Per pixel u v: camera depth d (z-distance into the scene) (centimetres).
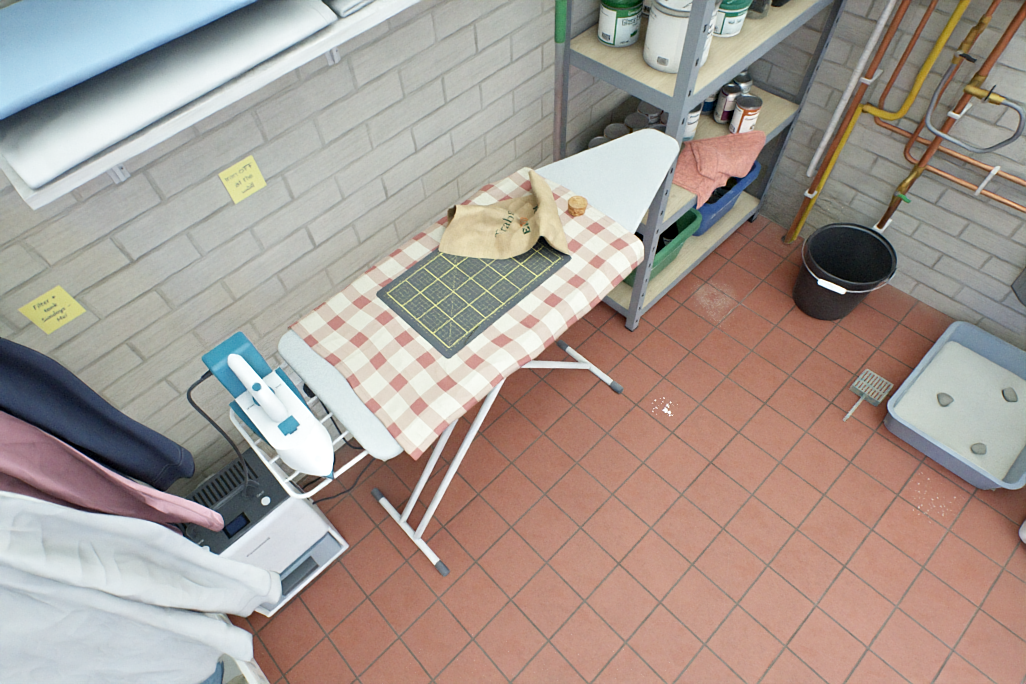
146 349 126.1
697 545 177.6
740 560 174.4
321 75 116.7
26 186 71.1
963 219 190.1
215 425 113.8
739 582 171.2
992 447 182.7
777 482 186.1
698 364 211.2
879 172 200.4
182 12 70.8
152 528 66.0
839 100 195.5
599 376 209.7
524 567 178.0
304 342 120.2
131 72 74.9
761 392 203.3
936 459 184.3
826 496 182.6
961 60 159.5
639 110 191.6
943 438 185.5
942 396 190.9
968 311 207.5
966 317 209.4
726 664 160.3
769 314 220.3
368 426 108.7
